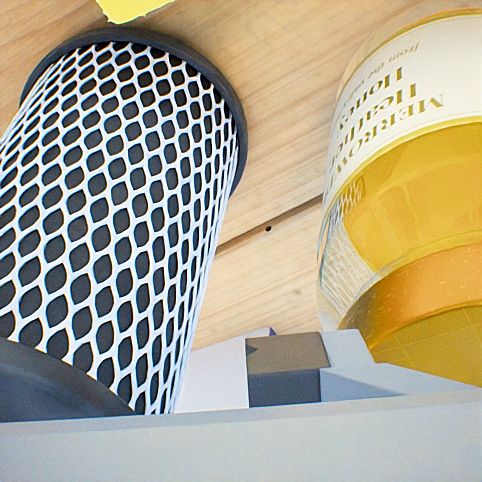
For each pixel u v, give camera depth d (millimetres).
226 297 295
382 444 59
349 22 232
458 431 60
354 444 59
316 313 294
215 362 299
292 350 109
